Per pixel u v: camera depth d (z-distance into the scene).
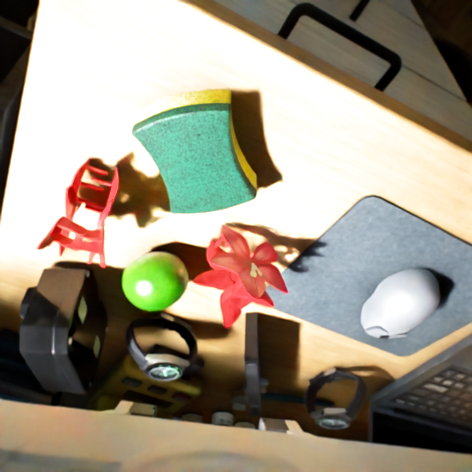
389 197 0.379
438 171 0.357
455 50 0.830
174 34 0.290
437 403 0.626
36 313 0.418
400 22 0.588
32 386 0.617
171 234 0.426
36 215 0.418
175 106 0.309
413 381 0.585
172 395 0.612
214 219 0.409
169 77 0.312
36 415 0.127
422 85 0.468
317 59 0.317
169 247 0.440
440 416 0.658
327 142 0.343
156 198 0.394
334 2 0.504
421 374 0.570
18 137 0.355
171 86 0.317
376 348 0.555
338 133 0.337
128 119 0.338
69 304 0.424
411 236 0.407
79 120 0.341
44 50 0.303
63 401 0.709
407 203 0.383
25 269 0.478
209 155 0.324
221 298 0.397
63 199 0.401
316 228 0.410
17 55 0.552
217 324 0.535
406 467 0.122
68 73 0.314
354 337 0.534
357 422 0.720
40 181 0.387
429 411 0.647
